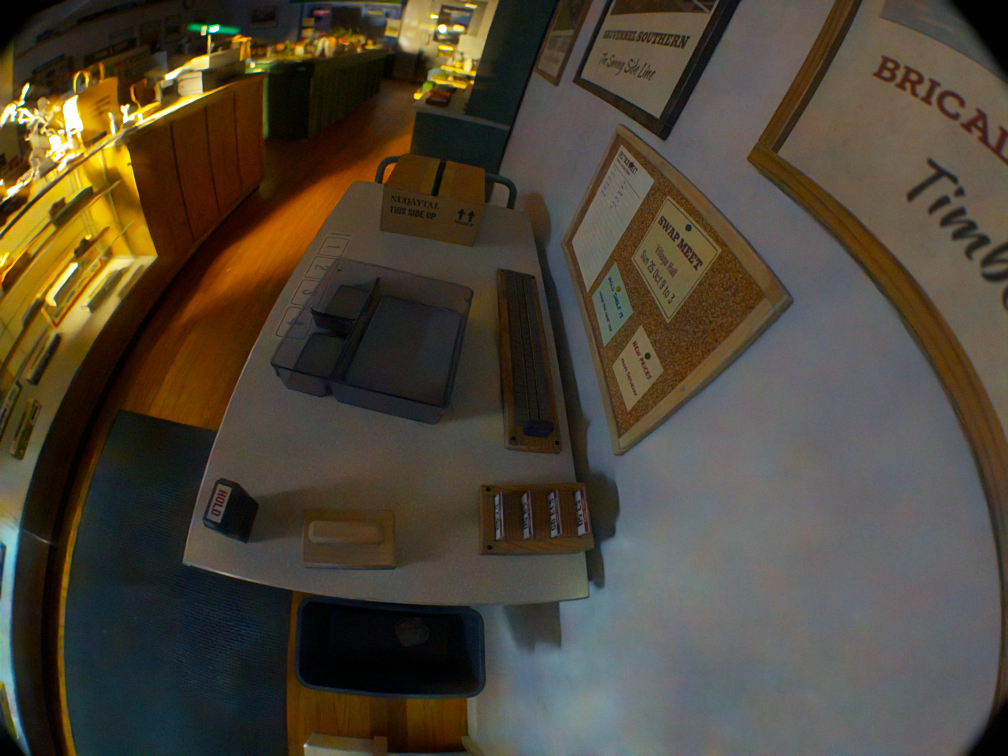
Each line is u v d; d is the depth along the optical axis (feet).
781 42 0.519
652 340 1.232
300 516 1.101
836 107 0.428
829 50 0.350
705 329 0.969
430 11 15.238
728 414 0.878
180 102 2.959
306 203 6.823
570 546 1.194
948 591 0.187
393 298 1.808
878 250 0.407
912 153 0.270
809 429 0.616
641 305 1.320
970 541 0.176
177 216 3.972
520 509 1.273
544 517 1.252
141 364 3.647
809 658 0.433
